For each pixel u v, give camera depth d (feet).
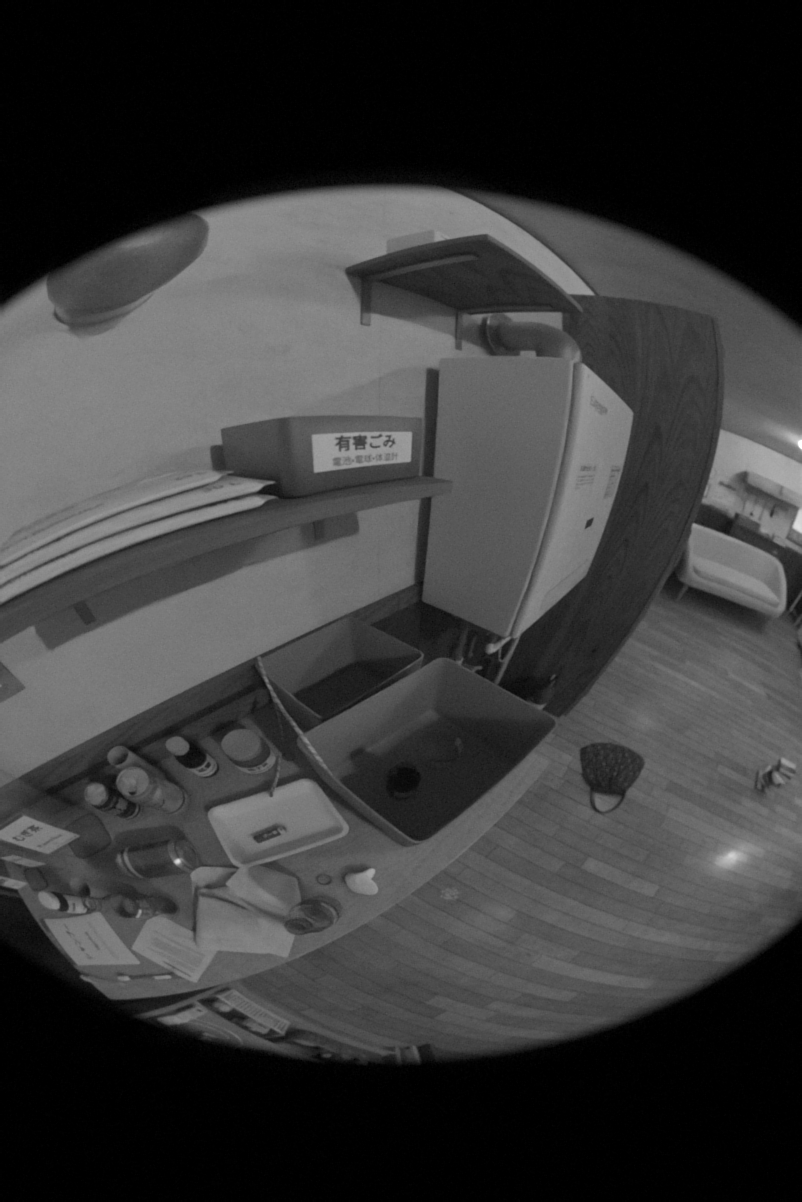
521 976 1.203
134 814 1.124
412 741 1.736
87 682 1.078
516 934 1.895
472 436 1.416
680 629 6.951
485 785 1.482
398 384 1.271
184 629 1.347
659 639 6.598
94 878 0.738
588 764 4.035
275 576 1.557
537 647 4.480
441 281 0.645
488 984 1.160
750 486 7.260
